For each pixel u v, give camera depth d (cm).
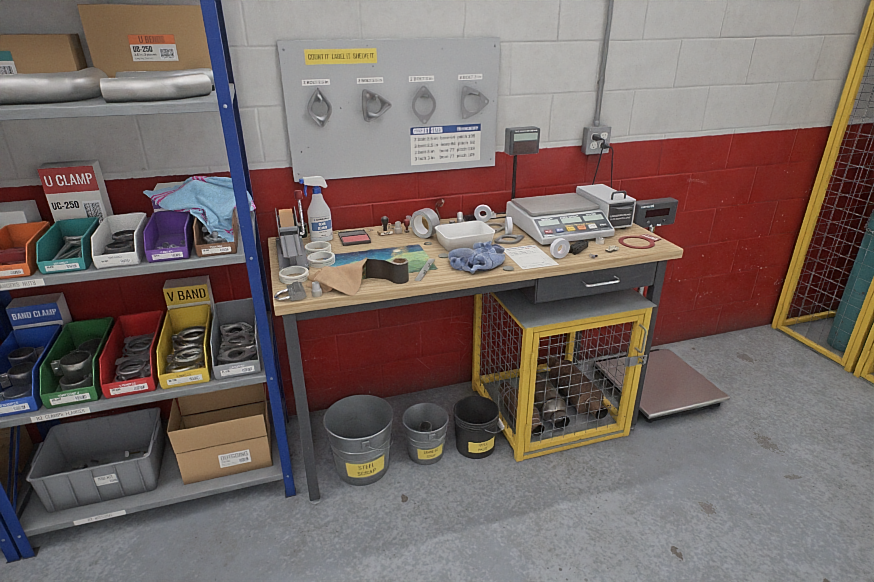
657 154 261.2
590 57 231.0
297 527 203.8
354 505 212.8
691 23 238.2
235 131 155.7
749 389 278.2
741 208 291.1
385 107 206.5
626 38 232.2
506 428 242.4
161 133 195.2
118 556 193.5
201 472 206.8
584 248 207.8
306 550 195.0
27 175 188.5
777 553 193.5
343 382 262.1
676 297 304.2
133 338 201.7
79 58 172.4
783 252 314.4
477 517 207.5
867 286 288.1
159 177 200.9
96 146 191.0
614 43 231.6
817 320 338.7
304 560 191.4
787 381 284.3
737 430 250.7
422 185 232.4
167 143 197.1
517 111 231.3
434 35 208.7
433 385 279.2
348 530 202.5
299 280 182.7
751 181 285.3
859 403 268.1
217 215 183.3
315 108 205.0
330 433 210.2
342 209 226.4
